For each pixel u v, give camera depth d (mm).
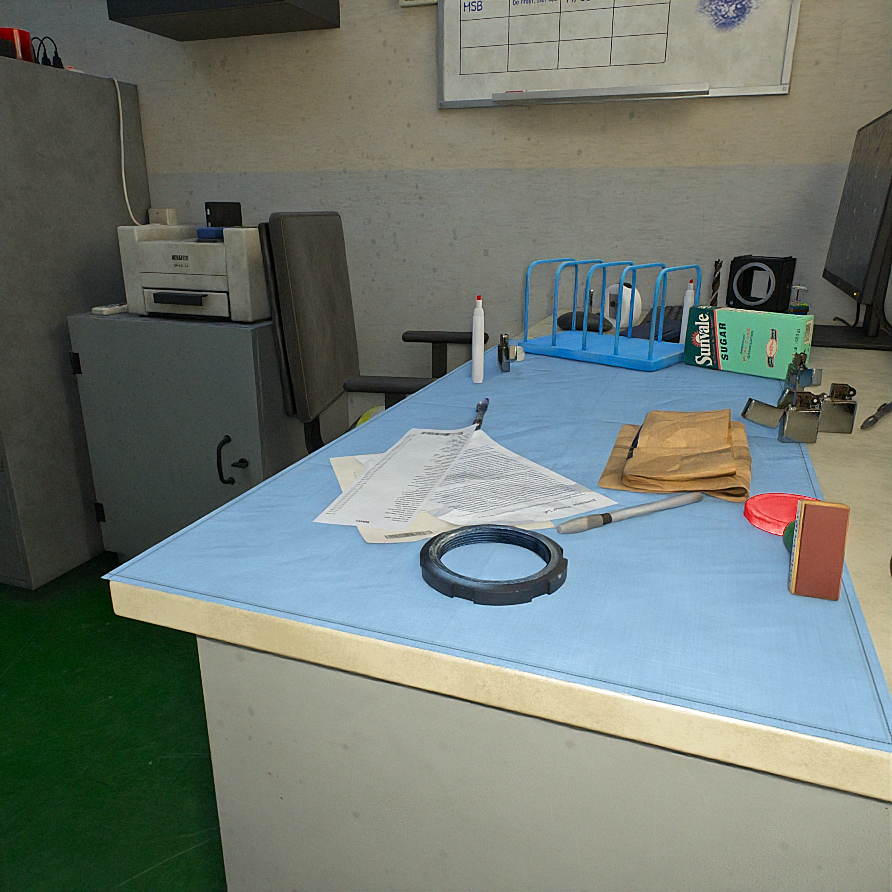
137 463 1899
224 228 1727
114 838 1178
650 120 1646
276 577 477
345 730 467
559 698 379
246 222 2086
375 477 649
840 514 438
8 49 1751
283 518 567
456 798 451
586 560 502
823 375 1072
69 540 2031
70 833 1187
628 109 1655
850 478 660
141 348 1780
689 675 378
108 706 1489
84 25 2079
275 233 1403
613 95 1590
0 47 1732
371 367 2084
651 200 1695
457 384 1003
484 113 1767
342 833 497
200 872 1118
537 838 438
